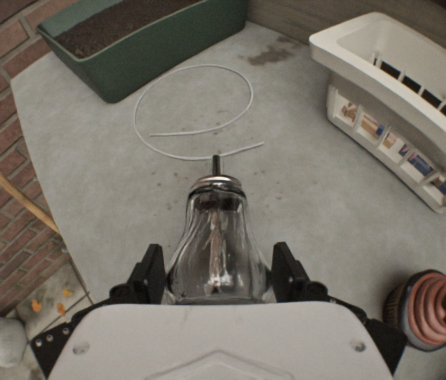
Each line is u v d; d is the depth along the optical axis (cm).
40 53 48.3
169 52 31.1
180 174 24.8
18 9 36.7
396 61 22.6
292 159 24.3
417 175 21.1
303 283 11.0
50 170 27.4
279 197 22.4
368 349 5.5
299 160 24.1
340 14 26.2
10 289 91.2
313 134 25.5
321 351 5.7
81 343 6.1
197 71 33.0
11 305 97.7
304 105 27.8
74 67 30.3
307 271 19.0
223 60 33.7
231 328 6.8
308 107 27.5
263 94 29.3
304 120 26.6
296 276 11.0
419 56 19.8
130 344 6.1
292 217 21.4
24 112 35.0
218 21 32.5
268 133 26.2
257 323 6.9
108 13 41.8
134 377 5.1
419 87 24.1
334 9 26.3
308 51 33.5
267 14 35.8
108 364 5.4
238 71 32.0
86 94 34.0
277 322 6.9
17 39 41.5
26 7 37.8
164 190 24.1
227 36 36.4
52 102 34.7
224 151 25.6
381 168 22.7
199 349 6.0
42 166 28.0
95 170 26.4
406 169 20.1
